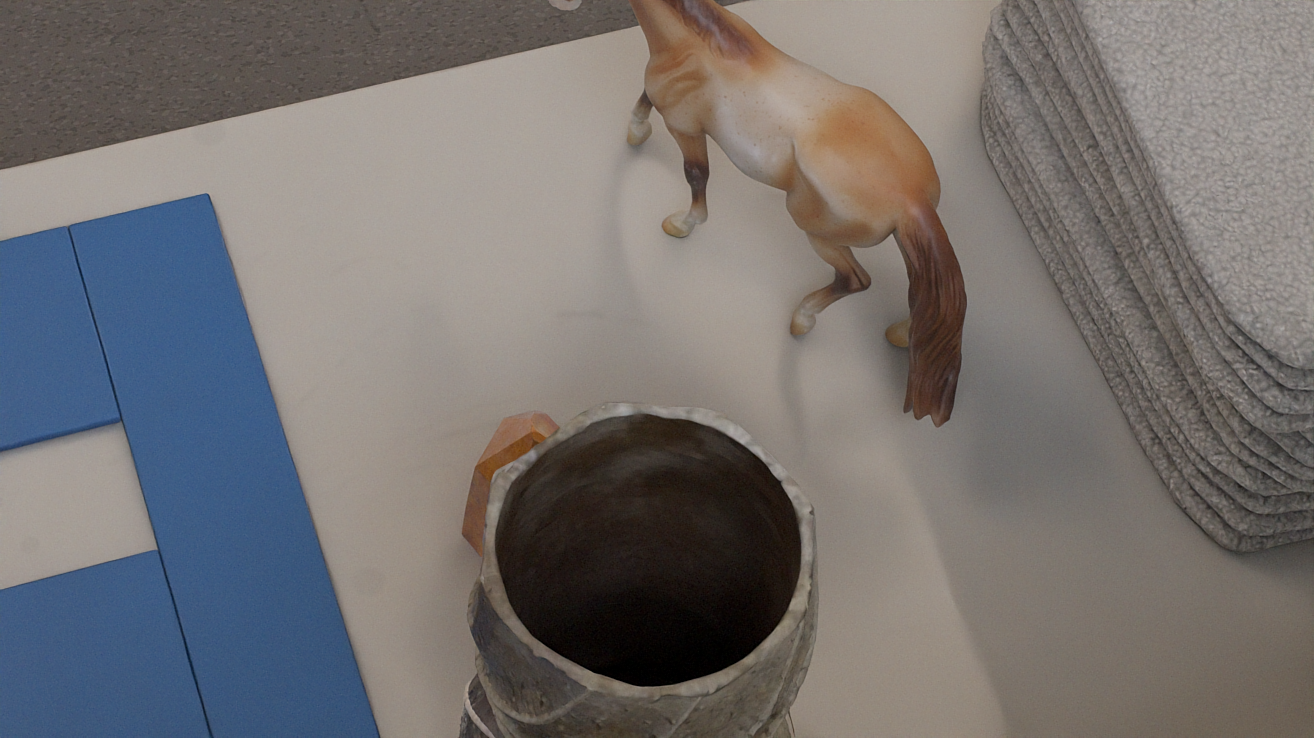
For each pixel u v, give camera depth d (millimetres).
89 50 2266
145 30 2281
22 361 1112
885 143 1051
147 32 2280
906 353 1150
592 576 970
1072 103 1131
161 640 1051
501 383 1128
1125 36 1053
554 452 890
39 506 1083
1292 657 1087
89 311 1127
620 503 939
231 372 1116
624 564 968
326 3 2309
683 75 1078
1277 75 1046
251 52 2277
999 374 1147
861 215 1051
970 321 1160
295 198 1169
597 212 1176
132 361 1115
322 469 1101
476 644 887
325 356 1129
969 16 1248
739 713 870
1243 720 1071
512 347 1138
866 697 1065
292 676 1047
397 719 1047
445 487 1101
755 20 1238
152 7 2294
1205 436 1080
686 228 1165
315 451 1105
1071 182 1140
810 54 1230
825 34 1236
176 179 1170
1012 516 1112
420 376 1127
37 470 1092
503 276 1156
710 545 948
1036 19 1139
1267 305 992
